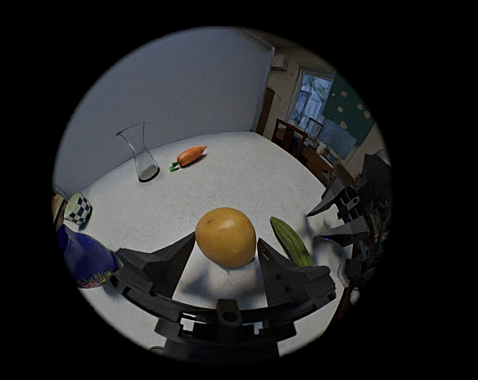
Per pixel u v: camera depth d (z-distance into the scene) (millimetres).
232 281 126
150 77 111
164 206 197
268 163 342
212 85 250
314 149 901
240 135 492
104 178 221
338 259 125
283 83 835
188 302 93
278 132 1230
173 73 141
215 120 414
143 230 157
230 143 404
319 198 272
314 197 270
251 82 282
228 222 78
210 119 397
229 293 112
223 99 331
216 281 125
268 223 199
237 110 415
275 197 245
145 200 198
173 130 346
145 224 165
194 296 103
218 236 76
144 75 92
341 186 73
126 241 132
